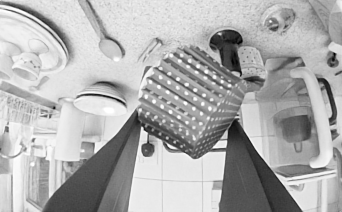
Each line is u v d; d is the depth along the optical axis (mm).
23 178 802
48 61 207
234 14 161
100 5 138
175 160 487
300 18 143
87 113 628
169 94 62
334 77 278
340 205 240
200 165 464
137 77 332
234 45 190
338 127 372
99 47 207
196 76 63
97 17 156
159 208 447
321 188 303
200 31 197
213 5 150
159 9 157
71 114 439
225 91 56
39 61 158
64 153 394
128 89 396
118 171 54
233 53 184
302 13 134
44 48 167
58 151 388
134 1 142
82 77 310
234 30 181
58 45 166
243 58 217
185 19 175
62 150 393
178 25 186
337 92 370
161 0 144
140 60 250
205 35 205
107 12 151
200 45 228
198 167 464
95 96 295
